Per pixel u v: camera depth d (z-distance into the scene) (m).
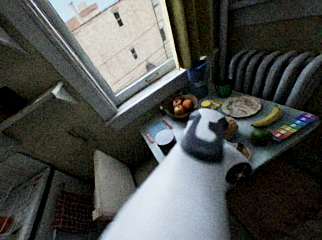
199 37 0.742
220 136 0.185
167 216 0.086
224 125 0.269
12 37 0.506
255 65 0.726
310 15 0.524
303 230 0.777
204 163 0.141
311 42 0.575
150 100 0.921
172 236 0.075
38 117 0.708
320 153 0.812
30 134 0.742
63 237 0.693
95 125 0.877
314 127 0.491
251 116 0.636
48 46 0.549
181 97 0.901
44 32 0.518
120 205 0.581
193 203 0.101
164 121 0.899
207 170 0.136
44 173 0.829
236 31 0.823
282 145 0.497
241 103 0.709
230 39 0.887
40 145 0.803
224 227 0.103
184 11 0.626
